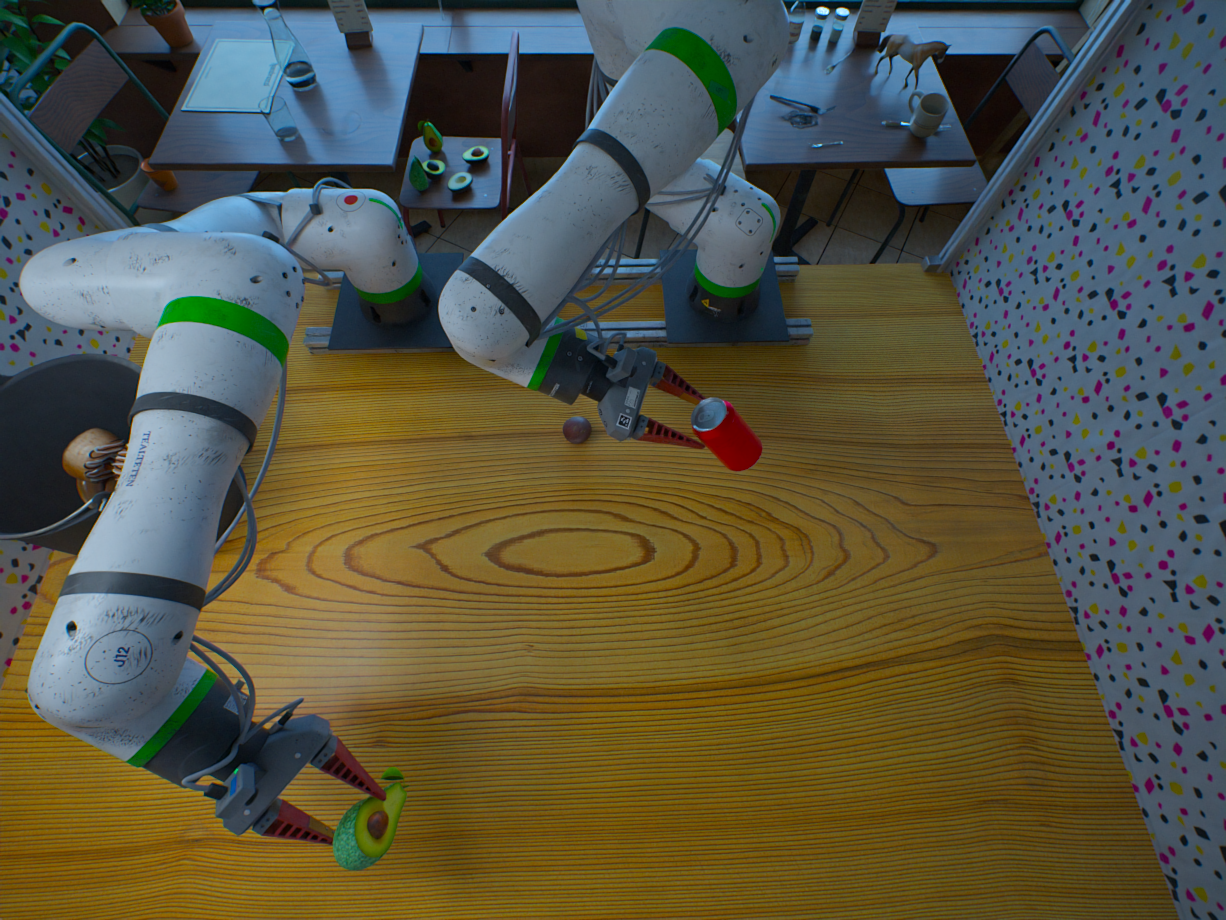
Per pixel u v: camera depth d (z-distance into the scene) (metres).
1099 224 0.944
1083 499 0.989
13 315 0.976
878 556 1.060
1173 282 0.826
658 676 0.966
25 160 1.004
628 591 1.025
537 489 1.104
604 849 0.863
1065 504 1.028
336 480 1.105
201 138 1.740
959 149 1.776
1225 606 0.767
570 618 1.004
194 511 0.564
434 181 2.089
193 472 0.572
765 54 0.655
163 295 0.652
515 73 1.848
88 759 0.901
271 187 2.694
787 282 1.329
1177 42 0.812
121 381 0.950
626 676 0.966
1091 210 0.959
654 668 0.972
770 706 0.950
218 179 2.075
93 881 0.836
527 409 1.177
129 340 1.217
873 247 2.600
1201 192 0.784
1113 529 0.932
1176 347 0.824
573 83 2.398
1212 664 0.785
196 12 2.204
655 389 1.202
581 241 0.632
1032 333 1.096
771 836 0.874
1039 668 0.982
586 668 0.970
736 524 1.081
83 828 0.863
